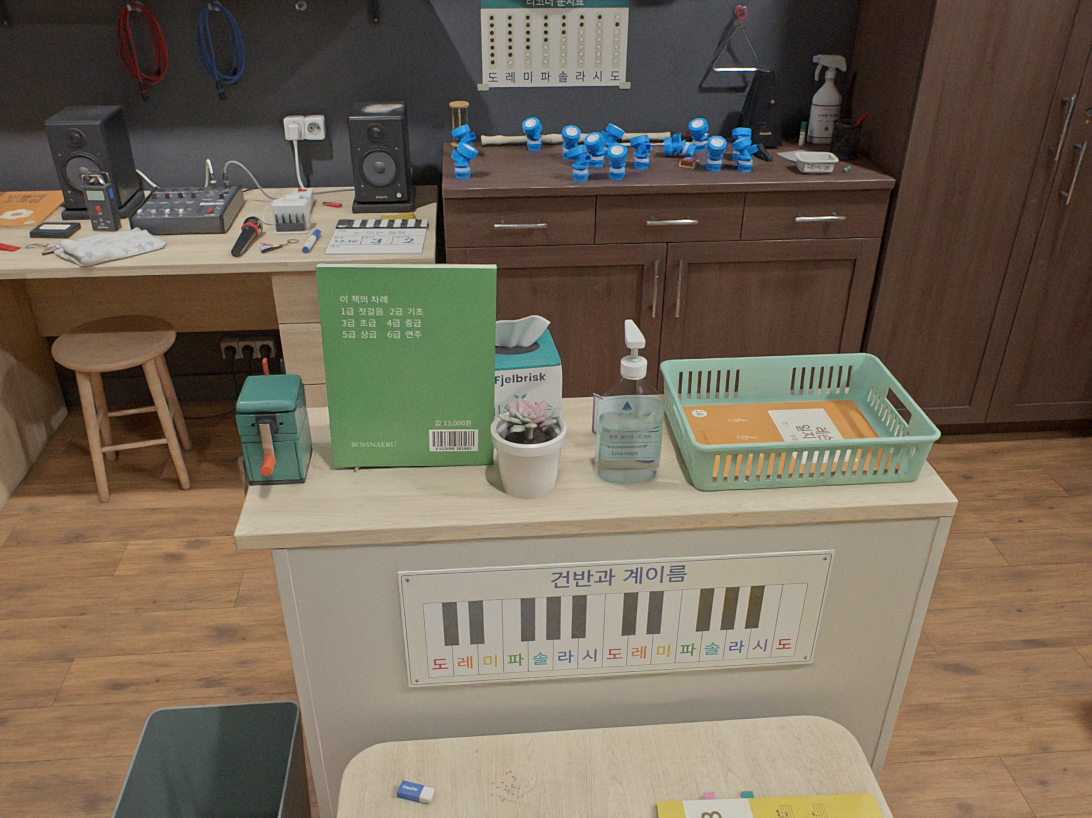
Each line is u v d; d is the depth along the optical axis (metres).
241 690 2.092
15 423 2.763
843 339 2.762
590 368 2.750
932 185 2.534
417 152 2.841
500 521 1.149
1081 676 2.139
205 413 3.128
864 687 1.355
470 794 1.211
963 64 2.376
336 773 1.355
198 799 1.747
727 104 2.846
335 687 1.268
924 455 1.199
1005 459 2.911
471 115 2.799
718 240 2.571
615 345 2.718
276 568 1.155
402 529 1.140
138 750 1.564
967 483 2.798
